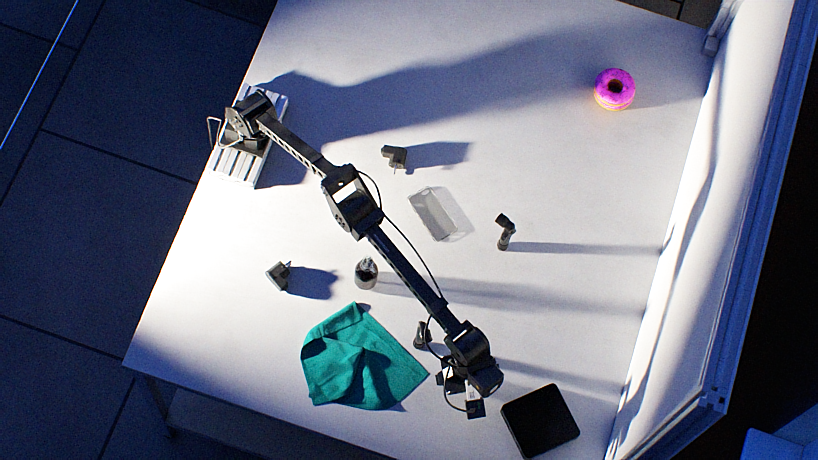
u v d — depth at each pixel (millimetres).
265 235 3193
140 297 3921
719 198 2665
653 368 2782
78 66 4183
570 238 3248
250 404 3039
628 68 3435
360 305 3146
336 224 3217
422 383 3087
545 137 3344
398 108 3344
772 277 3128
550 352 3138
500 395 3090
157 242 3987
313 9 3430
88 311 3893
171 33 4250
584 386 3113
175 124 4134
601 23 3478
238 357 3078
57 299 3900
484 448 3042
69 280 3924
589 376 3123
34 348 3841
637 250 3250
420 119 3337
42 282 3915
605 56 3443
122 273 3944
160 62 4209
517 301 3178
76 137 4093
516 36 3445
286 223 3208
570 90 3399
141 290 3929
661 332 2834
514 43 3437
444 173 3287
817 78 3411
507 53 3425
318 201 3235
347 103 3339
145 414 3794
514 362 3122
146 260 3964
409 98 3356
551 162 3320
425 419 3056
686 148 3362
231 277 3148
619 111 3387
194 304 3117
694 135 3350
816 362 2505
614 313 3185
